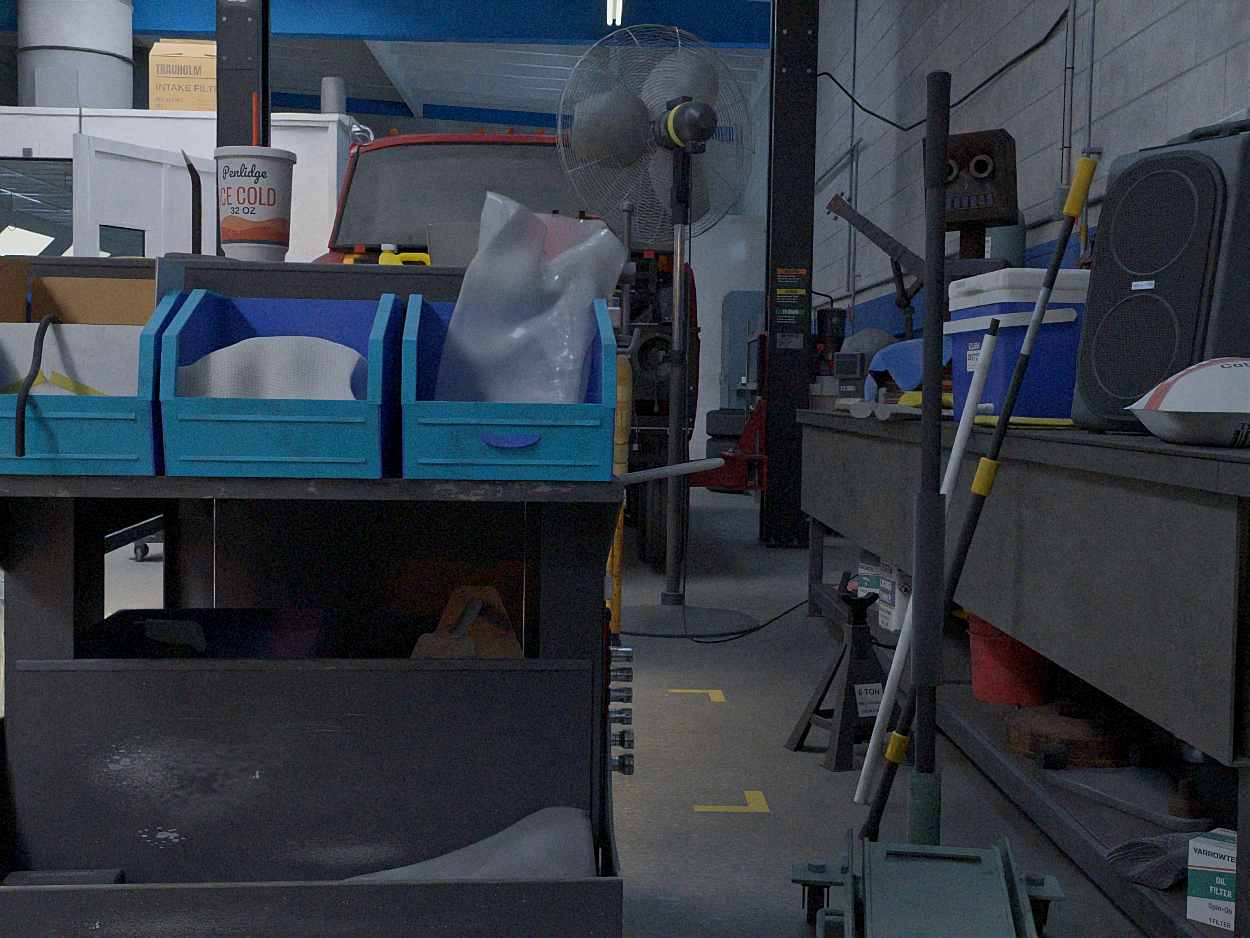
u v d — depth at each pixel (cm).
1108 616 233.2
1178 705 204.9
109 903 152.7
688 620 542.2
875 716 354.2
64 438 142.8
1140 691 219.2
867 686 355.9
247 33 827.5
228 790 172.2
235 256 186.8
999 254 559.0
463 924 156.0
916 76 796.7
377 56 1527.9
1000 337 330.3
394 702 173.3
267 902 154.1
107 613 563.8
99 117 1063.4
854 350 531.0
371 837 173.9
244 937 154.1
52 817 170.6
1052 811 273.1
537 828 164.5
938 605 245.6
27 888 151.8
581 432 146.8
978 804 321.0
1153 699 214.1
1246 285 254.6
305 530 255.8
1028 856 285.5
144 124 1064.2
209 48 1094.5
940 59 740.5
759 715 404.8
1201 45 417.5
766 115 1530.8
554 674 174.8
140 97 1687.4
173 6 1266.4
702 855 282.3
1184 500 203.9
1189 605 201.6
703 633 530.7
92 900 152.5
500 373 171.8
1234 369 211.6
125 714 170.7
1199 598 198.4
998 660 361.3
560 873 160.5
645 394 651.1
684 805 315.9
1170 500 208.8
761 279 1490.3
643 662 480.3
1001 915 209.5
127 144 976.4
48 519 169.3
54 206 1399.0
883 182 884.9
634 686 441.3
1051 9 558.0
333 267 170.4
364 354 170.2
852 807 316.8
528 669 174.3
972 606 317.4
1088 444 235.0
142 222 991.5
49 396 141.4
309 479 146.6
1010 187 452.7
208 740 171.7
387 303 155.0
